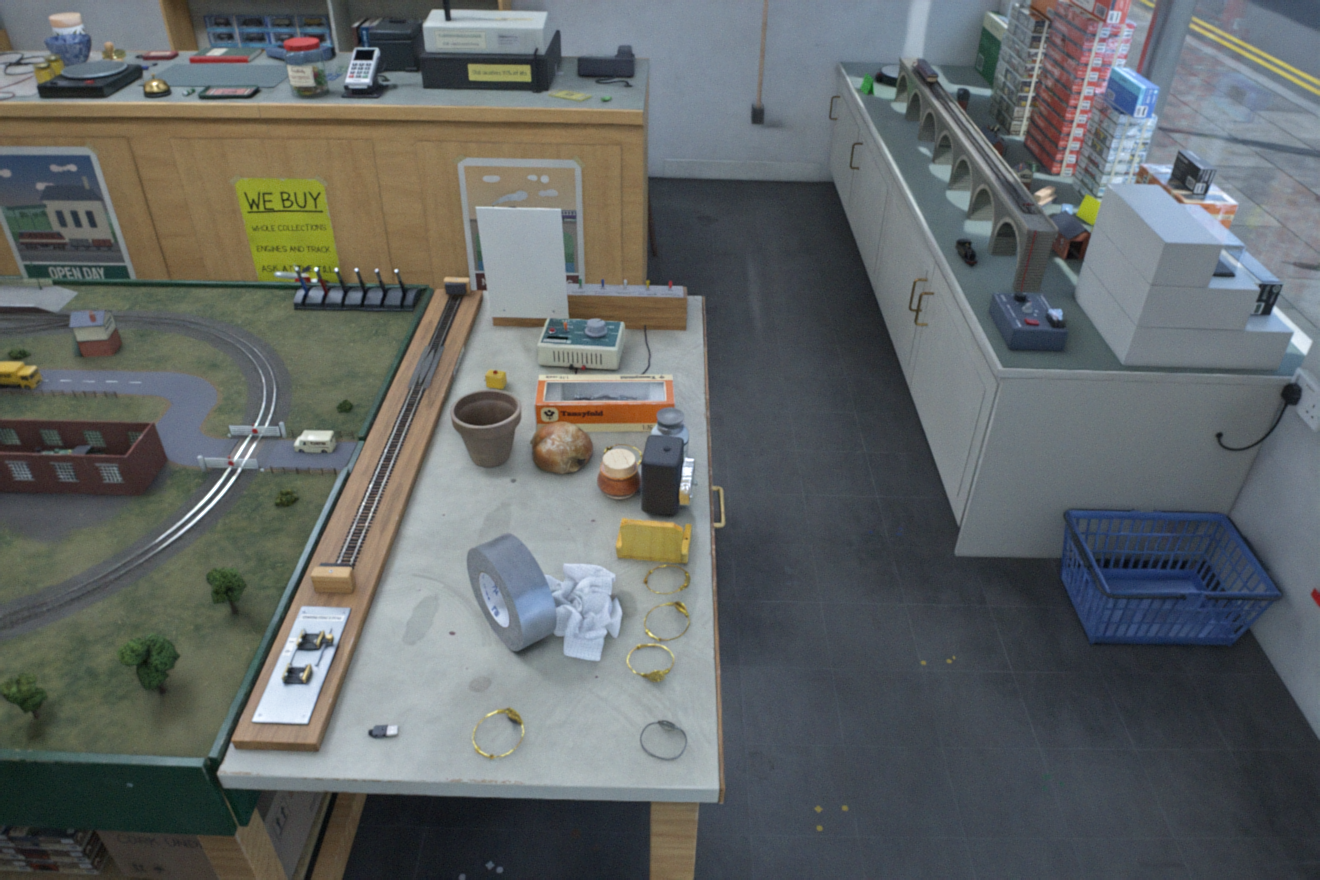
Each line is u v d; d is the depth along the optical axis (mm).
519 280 1847
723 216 4564
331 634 1206
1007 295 2457
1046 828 1961
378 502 1447
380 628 1265
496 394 1567
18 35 4555
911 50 4582
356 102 2906
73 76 2939
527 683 1197
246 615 1276
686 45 4581
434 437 1621
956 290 2626
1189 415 2350
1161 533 2502
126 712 1140
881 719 2183
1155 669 2318
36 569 1336
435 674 1204
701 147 4881
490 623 1264
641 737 1135
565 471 1539
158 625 1257
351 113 2895
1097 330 2444
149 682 1123
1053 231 2508
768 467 2954
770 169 4933
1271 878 1871
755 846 1918
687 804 1158
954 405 2675
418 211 3124
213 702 1157
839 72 4649
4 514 1430
